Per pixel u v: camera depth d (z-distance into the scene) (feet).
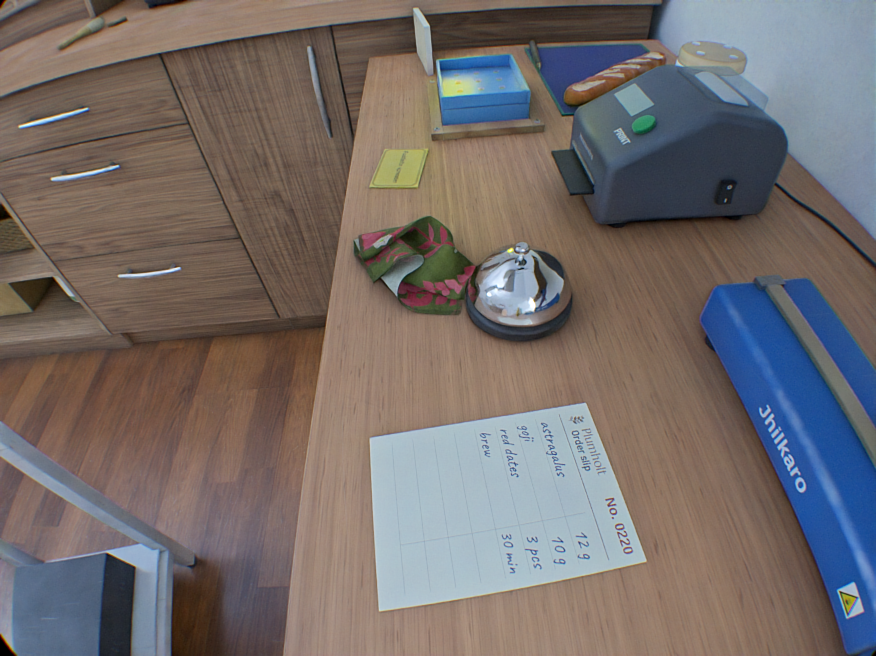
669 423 0.981
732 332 0.985
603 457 0.938
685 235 1.392
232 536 3.408
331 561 0.841
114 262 3.792
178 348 4.728
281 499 3.592
